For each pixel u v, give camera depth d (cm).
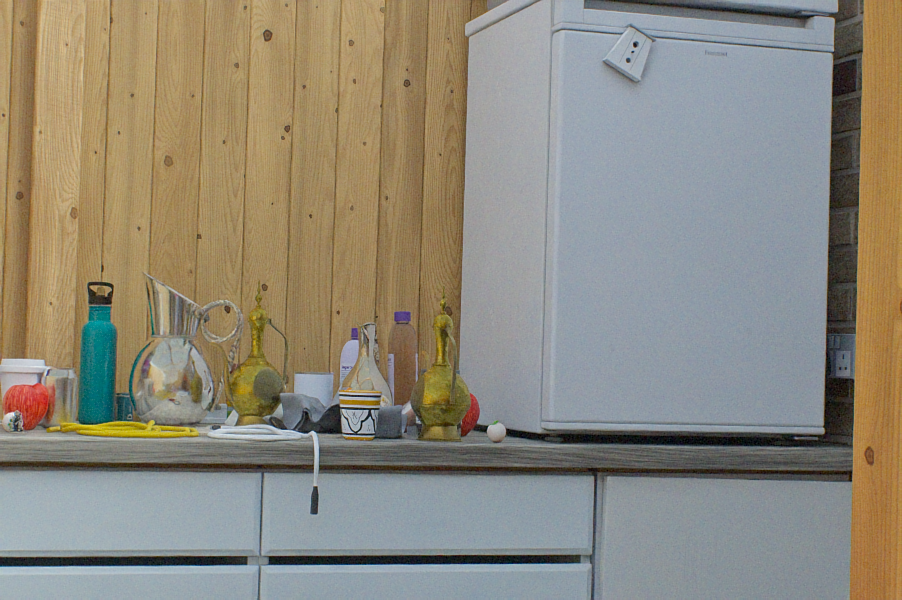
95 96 378.2
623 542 341.4
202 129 384.7
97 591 312.6
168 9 382.9
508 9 370.9
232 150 386.5
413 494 329.5
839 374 366.9
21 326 372.9
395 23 397.5
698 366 349.7
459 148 401.4
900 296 128.9
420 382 336.8
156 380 351.5
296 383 374.2
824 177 358.4
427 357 346.0
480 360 381.2
